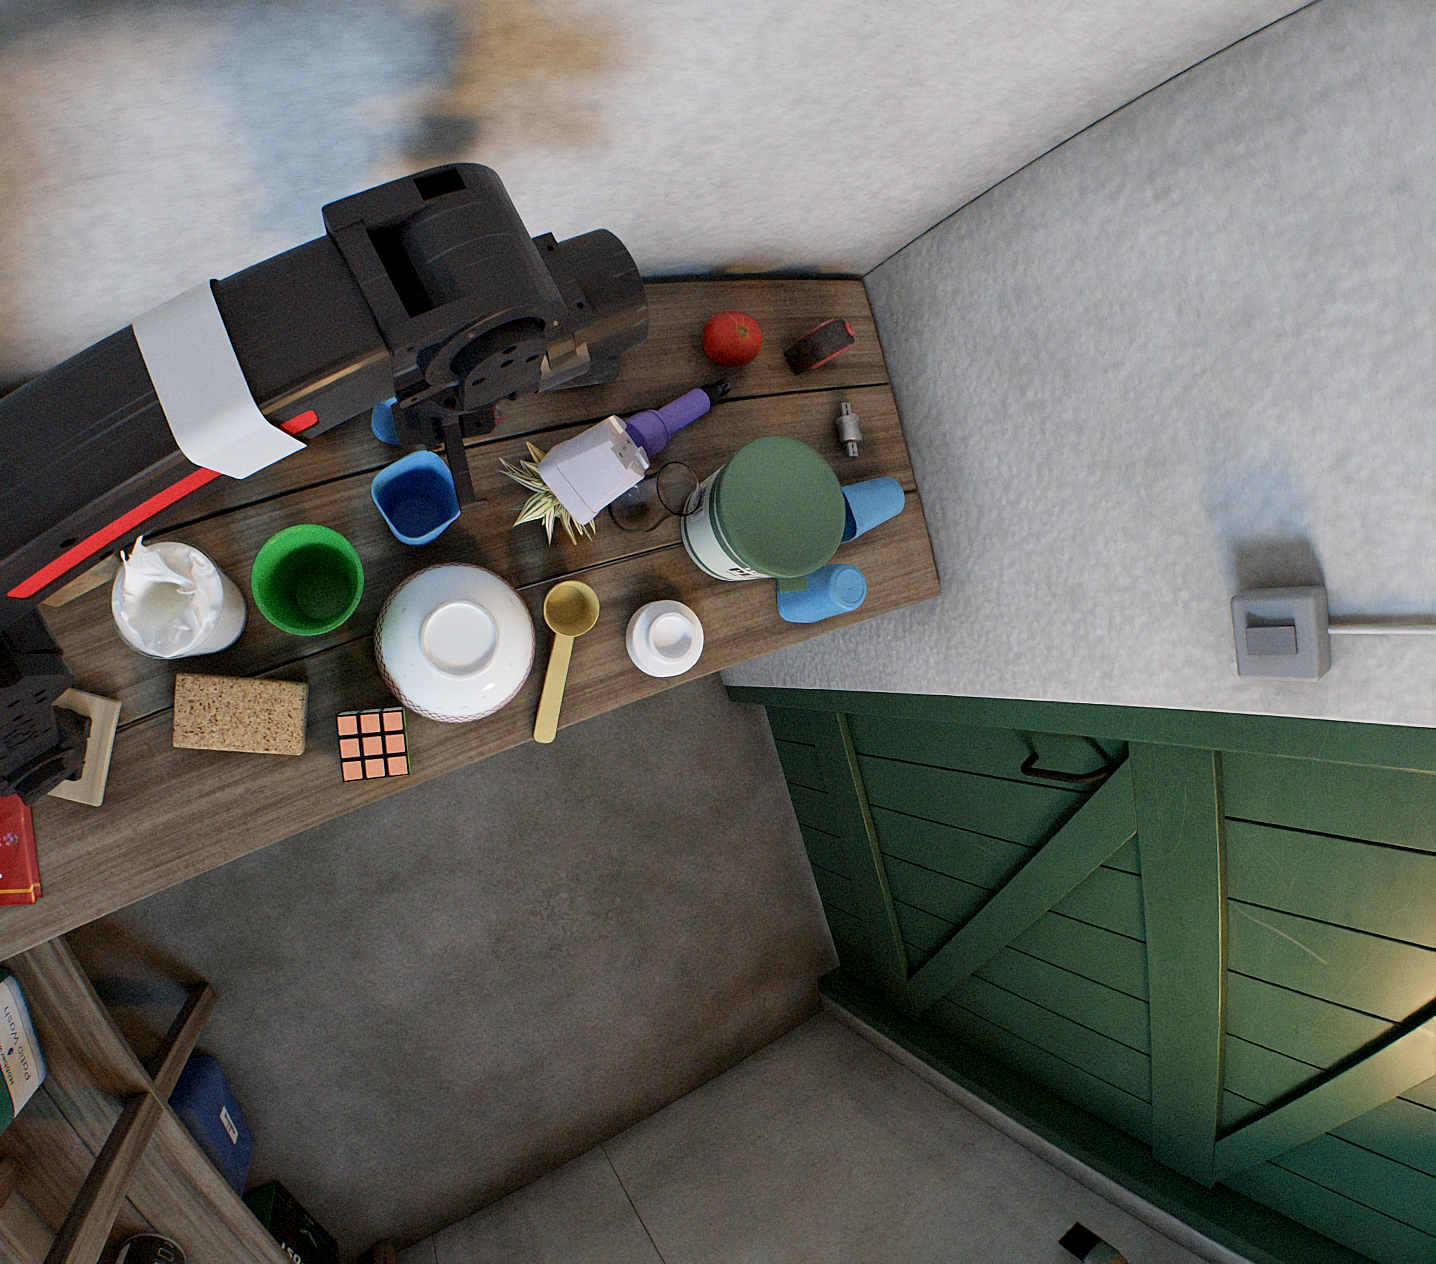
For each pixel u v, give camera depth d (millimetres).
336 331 177
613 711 1514
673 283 666
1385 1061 646
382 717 521
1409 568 454
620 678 689
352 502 532
